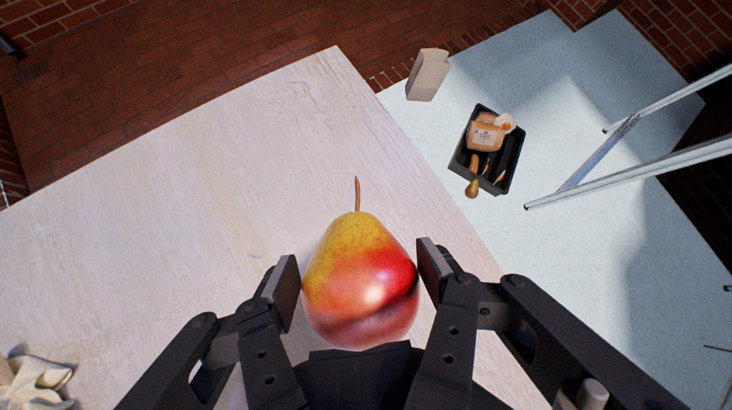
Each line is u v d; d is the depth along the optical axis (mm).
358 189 178
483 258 306
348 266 116
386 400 52
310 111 329
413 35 1630
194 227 273
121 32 1372
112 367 226
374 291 109
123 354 230
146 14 1429
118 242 258
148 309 245
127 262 254
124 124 1226
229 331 83
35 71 1238
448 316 67
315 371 62
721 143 526
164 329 242
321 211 297
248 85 329
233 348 83
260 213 287
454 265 106
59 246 248
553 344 60
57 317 230
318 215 295
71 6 1258
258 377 55
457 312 68
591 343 56
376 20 1626
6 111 1159
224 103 318
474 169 1215
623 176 763
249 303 88
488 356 276
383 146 329
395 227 303
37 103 1193
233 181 293
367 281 111
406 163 326
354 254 121
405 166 325
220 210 282
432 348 58
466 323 64
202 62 1381
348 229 137
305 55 1474
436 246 124
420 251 124
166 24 1425
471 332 61
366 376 59
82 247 251
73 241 251
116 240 258
